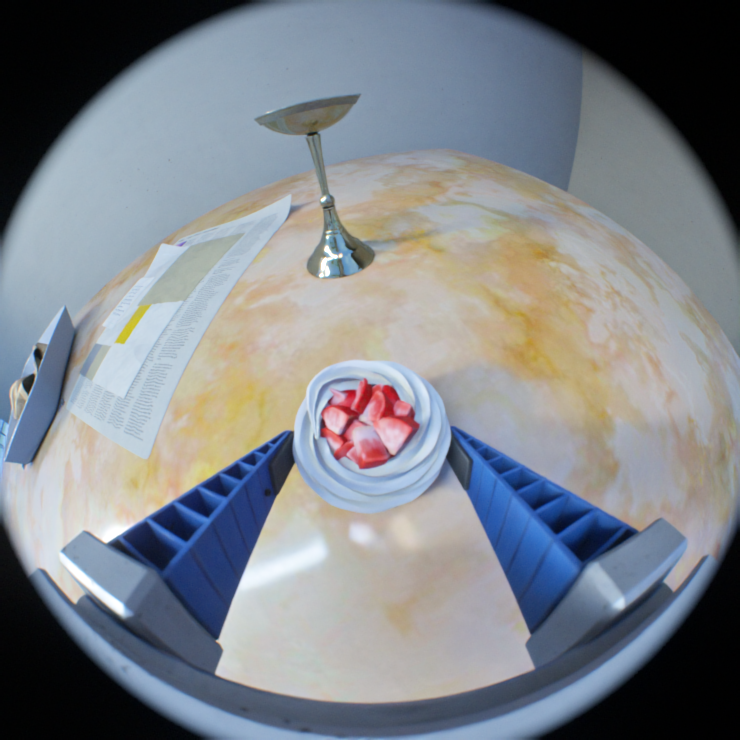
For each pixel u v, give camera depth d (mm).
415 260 221
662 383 125
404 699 57
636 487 95
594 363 145
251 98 378
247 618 89
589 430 122
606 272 201
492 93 541
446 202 296
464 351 163
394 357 166
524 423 133
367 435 92
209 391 170
